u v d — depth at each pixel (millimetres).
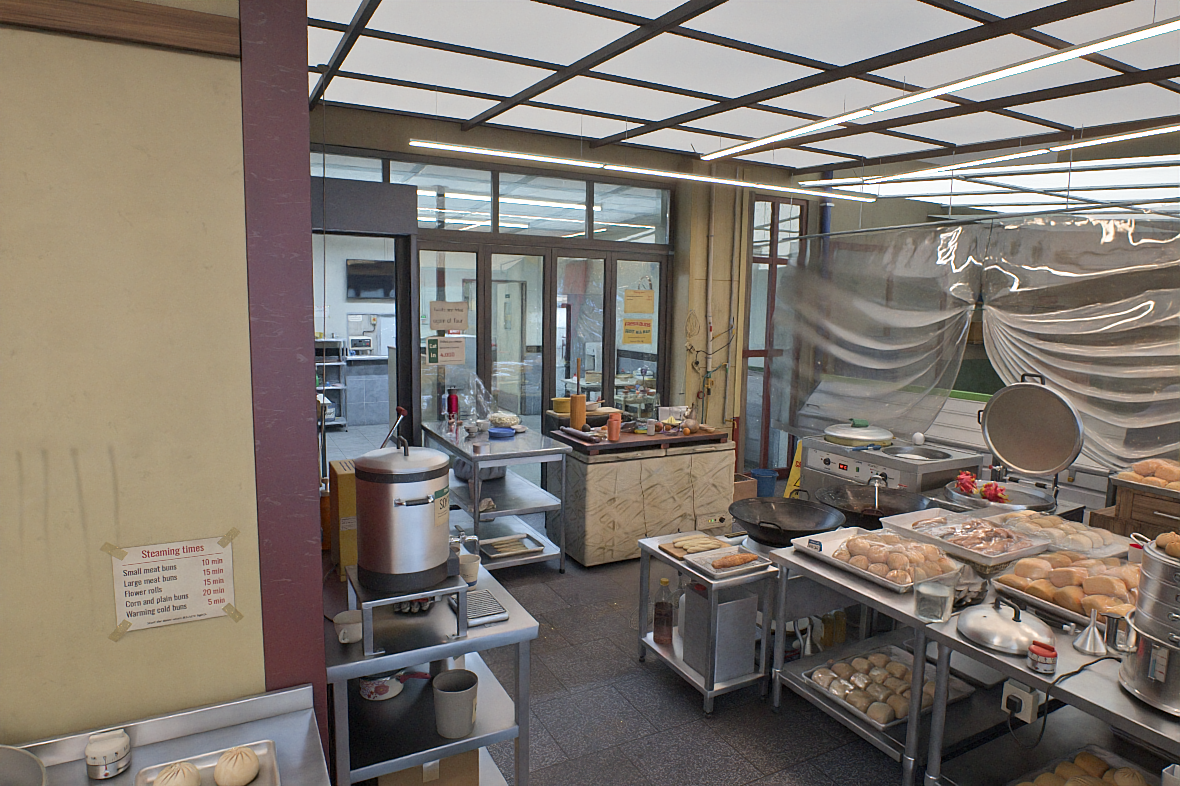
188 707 1433
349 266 9185
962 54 3130
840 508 3456
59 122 1224
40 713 1311
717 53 3304
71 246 1254
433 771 2043
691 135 5294
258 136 1372
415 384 5014
